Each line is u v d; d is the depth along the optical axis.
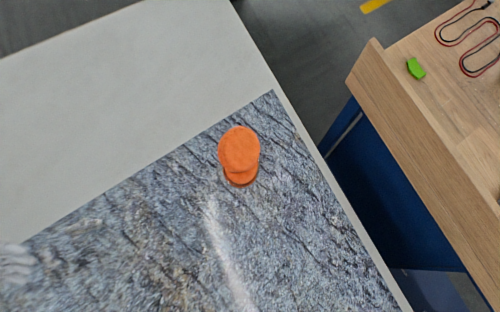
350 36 1.795
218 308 0.467
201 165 0.555
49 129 0.551
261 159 0.573
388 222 0.777
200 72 0.636
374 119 0.534
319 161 0.585
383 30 1.845
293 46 1.716
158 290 0.467
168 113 0.590
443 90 0.547
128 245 0.488
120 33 0.653
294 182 0.562
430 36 0.598
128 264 0.477
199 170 0.551
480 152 0.502
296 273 0.499
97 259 0.475
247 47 0.677
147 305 0.458
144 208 0.513
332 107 1.581
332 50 1.736
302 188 0.559
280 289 0.487
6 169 0.514
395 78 0.445
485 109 0.540
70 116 0.565
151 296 0.463
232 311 0.467
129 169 0.538
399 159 0.511
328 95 1.608
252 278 0.489
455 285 1.290
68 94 0.582
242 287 0.482
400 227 0.733
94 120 0.567
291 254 0.510
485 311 1.261
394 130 0.494
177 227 0.507
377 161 0.714
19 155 0.526
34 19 1.592
